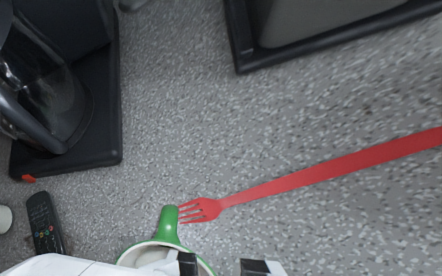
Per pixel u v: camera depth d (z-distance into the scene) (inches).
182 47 10.44
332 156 6.81
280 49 7.63
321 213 6.69
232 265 7.66
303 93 7.53
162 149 9.96
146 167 10.22
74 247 11.58
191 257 4.37
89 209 11.54
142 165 10.35
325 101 7.16
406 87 6.25
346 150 6.67
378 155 6.16
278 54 7.65
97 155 10.05
